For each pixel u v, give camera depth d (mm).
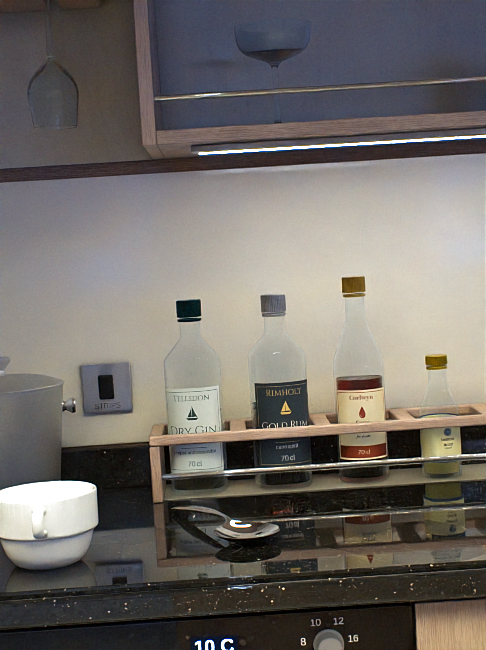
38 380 1671
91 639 1315
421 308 1835
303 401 1735
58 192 1811
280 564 1347
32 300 1821
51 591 1305
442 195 1825
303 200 1821
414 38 1806
